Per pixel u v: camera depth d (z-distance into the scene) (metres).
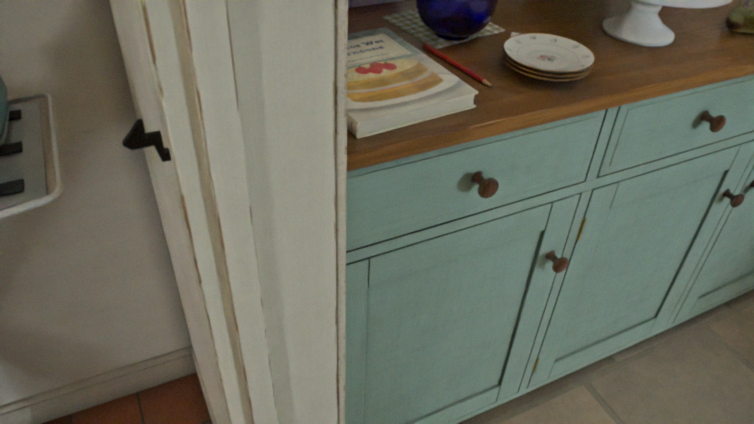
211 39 0.455
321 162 0.591
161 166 0.711
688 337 1.720
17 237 1.128
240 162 0.532
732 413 1.526
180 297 1.375
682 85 0.968
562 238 1.116
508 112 0.844
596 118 0.952
